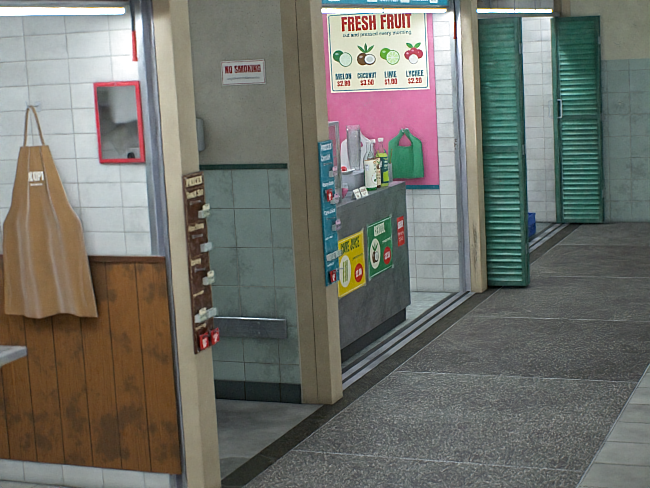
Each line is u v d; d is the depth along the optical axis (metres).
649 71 11.732
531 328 7.990
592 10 11.834
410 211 9.261
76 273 5.266
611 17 11.780
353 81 9.255
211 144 6.578
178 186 5.094
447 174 9.112
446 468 5.504
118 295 5.275
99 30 5.114
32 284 5.354
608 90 11.898
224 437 6.115
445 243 9.201
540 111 12.168
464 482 5.320
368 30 9.150
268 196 6.504
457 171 9.077
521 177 9.101
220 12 6.440
